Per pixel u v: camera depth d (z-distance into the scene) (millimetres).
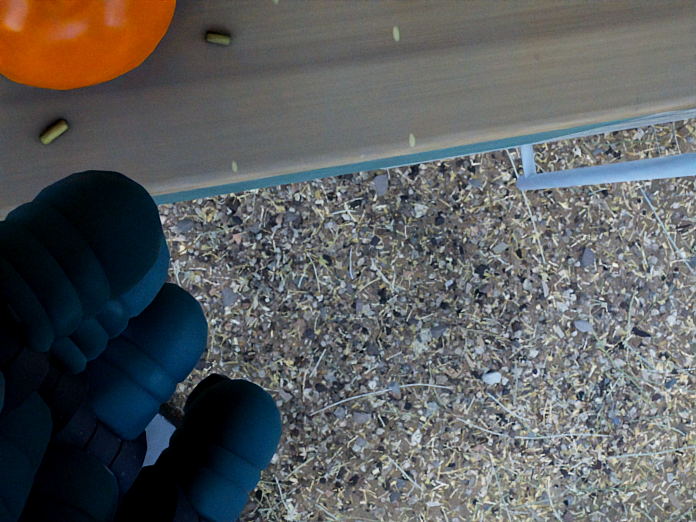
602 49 303
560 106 302
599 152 1253
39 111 278
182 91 284
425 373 1232
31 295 79
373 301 1217
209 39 281
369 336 1218
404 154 325
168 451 127
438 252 1227
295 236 1197
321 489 1219
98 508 110
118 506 125
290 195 1193
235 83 286
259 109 288
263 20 287
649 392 1281
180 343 119
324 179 1199
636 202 1264
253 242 1189
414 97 295
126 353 116
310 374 1209
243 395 128
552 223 1248
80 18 234
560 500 1269
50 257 80
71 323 83
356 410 1221
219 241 1182
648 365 1279
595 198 1255
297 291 1201
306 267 1201
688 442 1293
